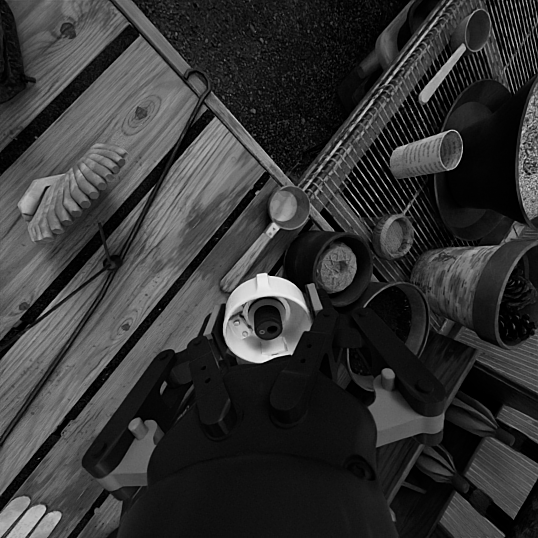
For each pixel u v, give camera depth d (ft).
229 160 0.989
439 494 1.381
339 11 3.772
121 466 0.303
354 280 1.121
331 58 3.848
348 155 1.283
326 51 3.794
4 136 0.710
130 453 0.316
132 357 0.970
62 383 0.885
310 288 0.546
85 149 0.793
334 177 1.271
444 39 1.417
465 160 1.428
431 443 0.289
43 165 0.758
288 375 0.307
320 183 1.242
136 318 0.950
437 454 1.130
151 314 0.972
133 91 0.818
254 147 1.021
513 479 1.421
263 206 1.086
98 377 0.933
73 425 0.925
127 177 0.855
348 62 3.989
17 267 0.776
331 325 0.411
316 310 0.466
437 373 1.228
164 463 0.272
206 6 3.032
